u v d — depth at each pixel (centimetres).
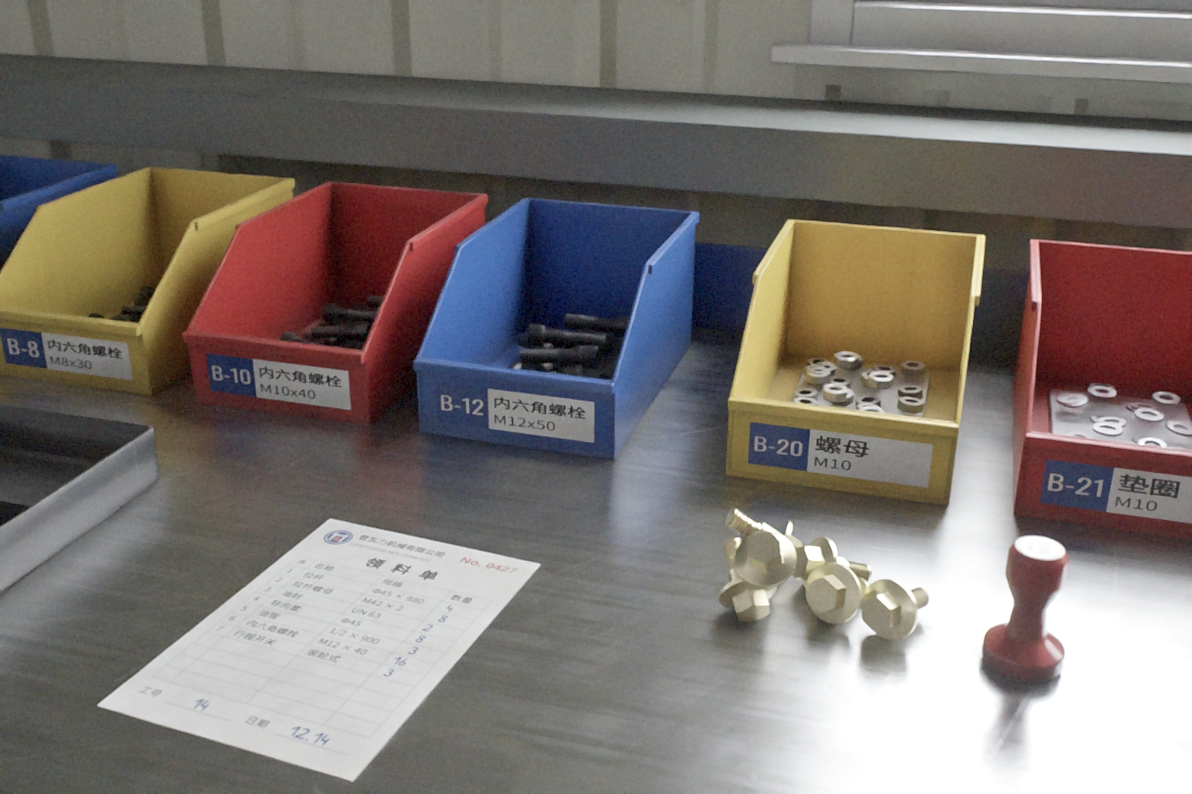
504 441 91.8
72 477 85.9
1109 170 101.9
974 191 105.6
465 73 132.5
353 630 69.7
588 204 108.4
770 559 68.3
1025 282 104.7
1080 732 62.1
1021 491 81.8
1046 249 98.7
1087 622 71.0
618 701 64.1
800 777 58.9
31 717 62.7
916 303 103.3
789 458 85.6
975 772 59.3
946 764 59.8
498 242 103.8
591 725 62.4
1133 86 112.7
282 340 100.9
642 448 91.6
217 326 99.9
